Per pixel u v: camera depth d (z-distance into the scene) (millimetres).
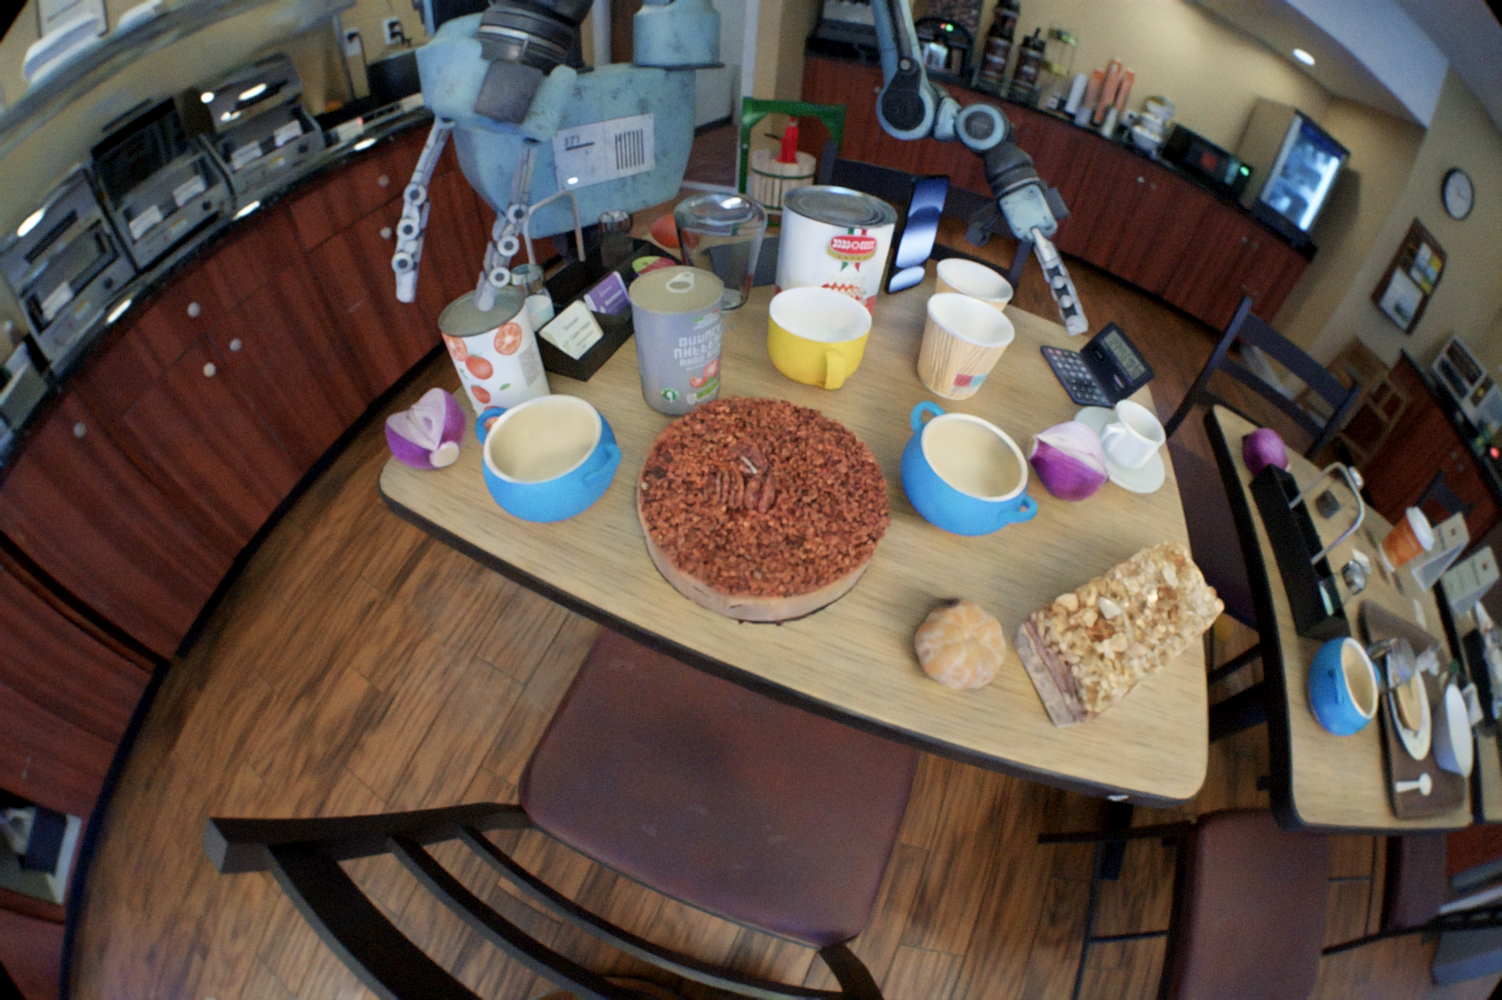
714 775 488
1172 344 2194
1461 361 799
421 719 888
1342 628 292
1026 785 893
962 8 1758
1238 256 1930
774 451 367
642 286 374
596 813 448
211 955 370
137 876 377
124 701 560
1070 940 668
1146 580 307
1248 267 1933
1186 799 246
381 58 985
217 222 640
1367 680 242
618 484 386
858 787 484
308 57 836
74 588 417
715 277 383
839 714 297
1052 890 745
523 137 242
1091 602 293
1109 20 1660
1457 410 855
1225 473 490
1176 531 399
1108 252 2393
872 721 290
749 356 494
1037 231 465
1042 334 586
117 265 449
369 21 950
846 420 447
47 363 346
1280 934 284
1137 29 1608
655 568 344
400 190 1078
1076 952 648
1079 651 271
